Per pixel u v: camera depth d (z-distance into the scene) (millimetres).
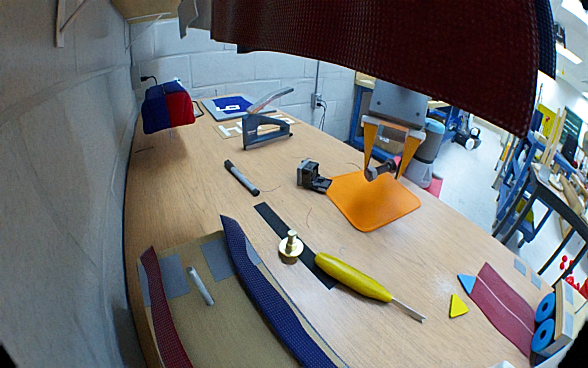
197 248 192
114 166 353
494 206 1420
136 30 702
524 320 100
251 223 337
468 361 104
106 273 168
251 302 149
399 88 294
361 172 486
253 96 1292
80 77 195
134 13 479
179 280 157
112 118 391
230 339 119
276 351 114
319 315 208
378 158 2145
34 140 83
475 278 211
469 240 289
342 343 174
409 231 325
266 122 555
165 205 353
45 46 79
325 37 90
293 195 406
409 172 591
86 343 63
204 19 369
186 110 453
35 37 56
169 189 395
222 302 146
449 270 243
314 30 92
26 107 68
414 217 356
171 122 444
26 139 70
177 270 165
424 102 276
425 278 239
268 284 165
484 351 104
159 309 125
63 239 104
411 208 375
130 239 271
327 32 88
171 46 859
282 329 125
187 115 461
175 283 153
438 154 2374
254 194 394
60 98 134
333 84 1634
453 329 157
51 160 112
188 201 370
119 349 102
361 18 70
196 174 448
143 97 898
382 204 386
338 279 238
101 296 132
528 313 105
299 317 140
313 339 123
